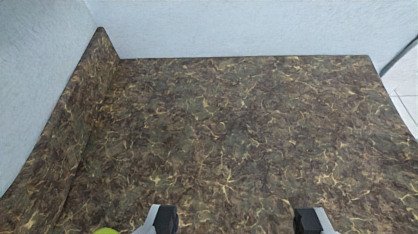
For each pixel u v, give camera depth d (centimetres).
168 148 42.0
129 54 56.5
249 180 37.3
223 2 43.0
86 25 45.7
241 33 48.7
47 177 34.0
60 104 37.3
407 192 34.2
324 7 42.1
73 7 41.7
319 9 42.5
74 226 35.9
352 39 47.6
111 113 47.9
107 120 47.0
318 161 38.0
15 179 30.5
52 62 37.0
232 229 33.6
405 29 45.6
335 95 44.9
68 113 38.6
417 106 143.7
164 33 50.3
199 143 42.0
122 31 50.6
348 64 49.1
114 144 43.6
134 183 38.9
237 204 35.5
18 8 31.9
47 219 34.3
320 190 35.4
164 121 45.5
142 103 48.6
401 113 141.9
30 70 32.9
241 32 48.5
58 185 36.3
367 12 42.5
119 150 42.8
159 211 12.8
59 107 37.0
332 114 42.6
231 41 50.8
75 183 39.9
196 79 50.9
